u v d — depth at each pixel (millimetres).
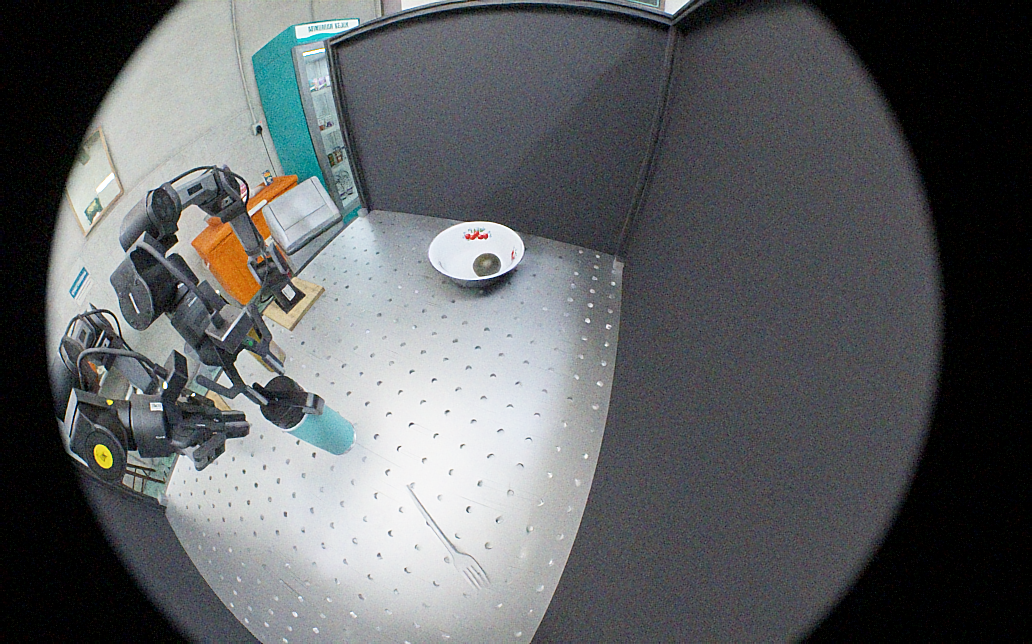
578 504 377
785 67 56
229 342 182
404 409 487
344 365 550
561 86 456
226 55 567
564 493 391
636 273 553
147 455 92
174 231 150
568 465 422
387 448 438
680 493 159
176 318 160
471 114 575
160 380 132
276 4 559
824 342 68
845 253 54
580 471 414
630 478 266
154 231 120
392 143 702
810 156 69
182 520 219
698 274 251
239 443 398
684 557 109
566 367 543
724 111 177
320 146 1358
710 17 126
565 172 627
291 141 1345
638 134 478
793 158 87
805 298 88
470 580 291
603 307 640
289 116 1171
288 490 360
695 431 179
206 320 191
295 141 1339
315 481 382
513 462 429
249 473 361
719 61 155
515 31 373
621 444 344
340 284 697
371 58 476
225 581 173
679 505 151
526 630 232
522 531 353
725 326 179
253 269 493
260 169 1417
